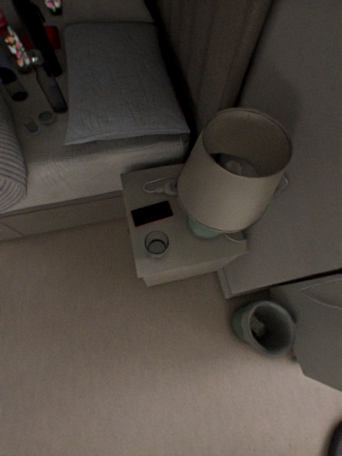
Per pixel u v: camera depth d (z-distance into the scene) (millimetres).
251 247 825
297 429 1007
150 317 1173
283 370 1095
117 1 1058
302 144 489
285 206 587
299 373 1092
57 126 897
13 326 1136
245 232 851
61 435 974
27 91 972
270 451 974
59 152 844
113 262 1283
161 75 850
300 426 1011
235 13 516
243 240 759
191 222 699
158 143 871
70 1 1041
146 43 900
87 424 991
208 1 626
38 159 828
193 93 891
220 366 1093
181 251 745
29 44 1083
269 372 1089
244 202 422
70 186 944
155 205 800
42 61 753
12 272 1243
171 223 785
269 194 433
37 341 1112
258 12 481
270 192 428
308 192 498
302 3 425
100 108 759
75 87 804
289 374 1089
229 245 759
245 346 1131
